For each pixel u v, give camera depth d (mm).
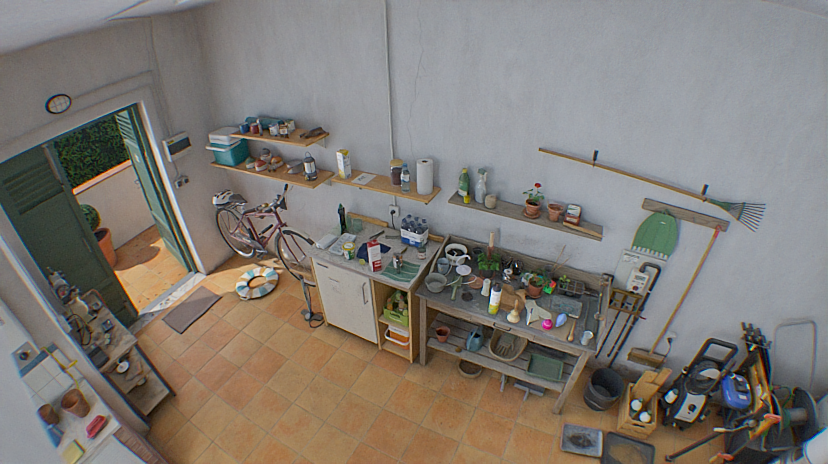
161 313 3505
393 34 2180
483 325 2813
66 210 2548
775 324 1800
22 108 1870
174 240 3798
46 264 2444
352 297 2899
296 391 2799
